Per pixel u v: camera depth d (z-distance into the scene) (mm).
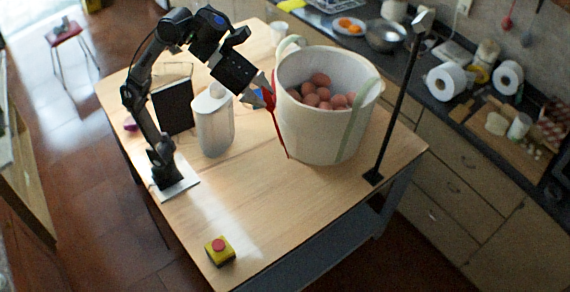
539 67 1420
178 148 1350
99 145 2374
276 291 1553
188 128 1411
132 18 3563
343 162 1335
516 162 1220
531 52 1424
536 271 1285
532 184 1176
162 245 1919
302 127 1181
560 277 1166
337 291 1792
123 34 3342
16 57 3166
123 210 2047
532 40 1388
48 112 2586
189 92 1292
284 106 1182
